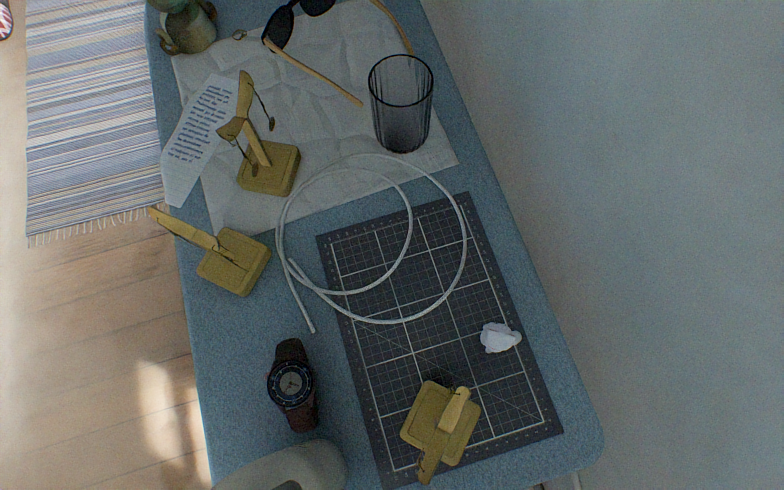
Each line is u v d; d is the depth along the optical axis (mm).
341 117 561
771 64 234
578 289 552
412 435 421
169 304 1384
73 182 1531
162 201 1494
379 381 456
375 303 482
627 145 370
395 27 603
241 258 487
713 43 263
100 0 1795
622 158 383
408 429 424
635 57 329
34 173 1550
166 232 1462
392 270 489
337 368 464
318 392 457
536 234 636
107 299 1397
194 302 493
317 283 494
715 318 330
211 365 470
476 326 470
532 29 467
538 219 611
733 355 323
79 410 1293
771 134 245
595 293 509
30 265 1444
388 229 508
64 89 1660
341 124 558
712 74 270
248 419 452
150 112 1611
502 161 682
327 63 589
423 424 424
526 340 463
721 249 304
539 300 478
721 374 342
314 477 318
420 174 531
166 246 1446
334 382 460
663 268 373
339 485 384
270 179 513
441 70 579
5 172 1560
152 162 1543
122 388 1308
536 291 482
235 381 464
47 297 1407
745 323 303
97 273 1426
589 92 401
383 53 590
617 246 433
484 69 638
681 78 293
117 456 1249
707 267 322
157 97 584
